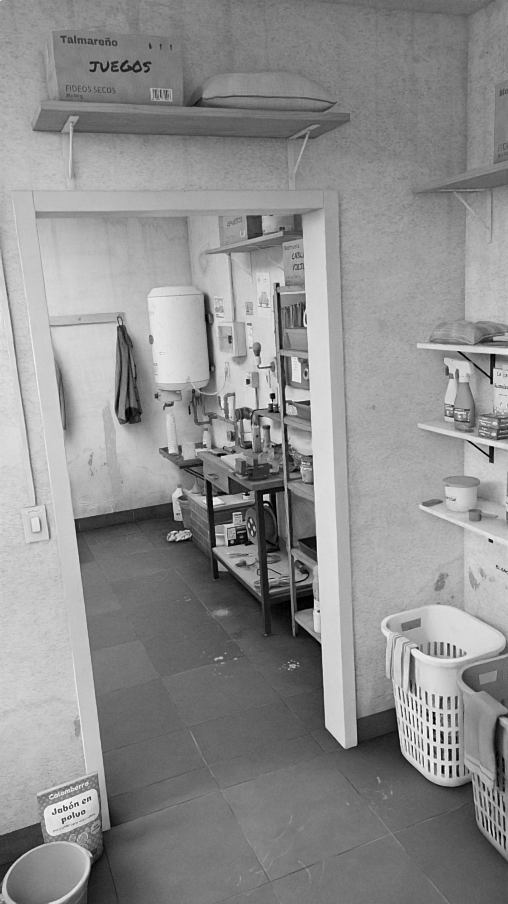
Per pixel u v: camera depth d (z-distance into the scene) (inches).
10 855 94.32
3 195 79.86
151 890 88.45
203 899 86.65
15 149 79.52
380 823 96.80
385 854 91.63
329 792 103.19
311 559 138.93
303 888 87.28
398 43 94.89
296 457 161.24
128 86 74.45
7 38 77.39
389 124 96.47
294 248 128.00
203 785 106.29
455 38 97.98
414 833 94.76
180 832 97.44
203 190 88.35
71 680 93.17
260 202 91.04
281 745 114.34
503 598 107.85
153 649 148.05
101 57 73.02
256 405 188.82
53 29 78.92
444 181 91.55
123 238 217.15
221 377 214.10
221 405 217.77
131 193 84.72
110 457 227.66
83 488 226.15
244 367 195.07
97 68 73.06
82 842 91.56
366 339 101.08
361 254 98.35
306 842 94.31
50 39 72.07
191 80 85.48
